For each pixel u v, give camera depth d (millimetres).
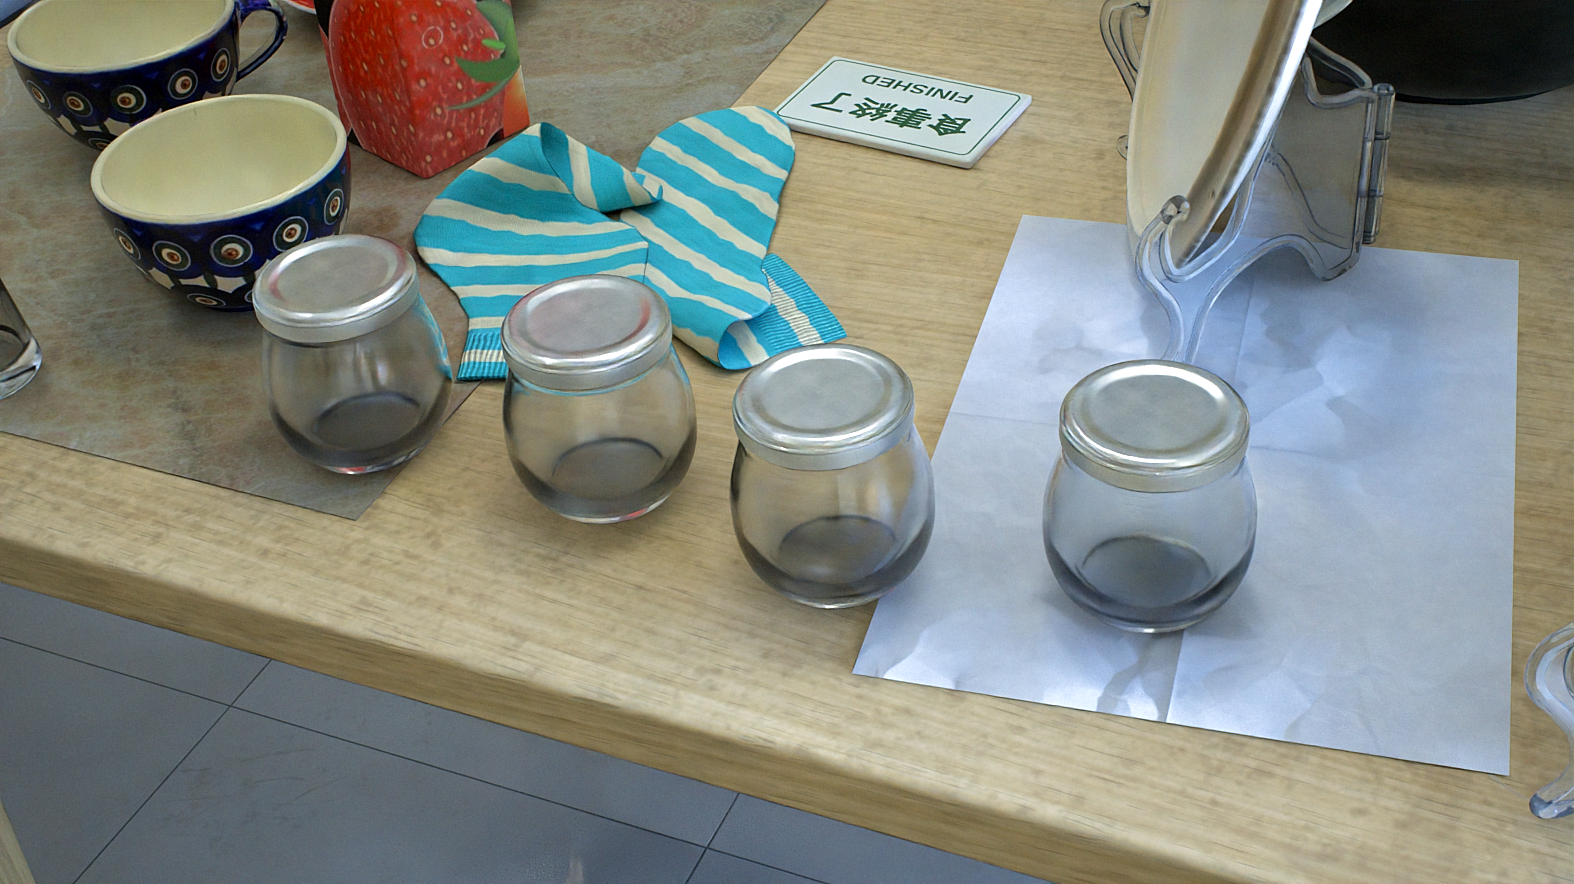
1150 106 877
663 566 732
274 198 830
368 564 744
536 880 1551
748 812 1591
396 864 1573
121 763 1680
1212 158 732
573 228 913
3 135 1028
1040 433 777
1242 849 611
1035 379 805
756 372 692
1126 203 876
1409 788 626
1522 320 816
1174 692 664
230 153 917
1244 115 711
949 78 1011
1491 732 640
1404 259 855
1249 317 829
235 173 920
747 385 687
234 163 919
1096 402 665
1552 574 697
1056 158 942
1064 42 1033
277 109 905
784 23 1069
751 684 681
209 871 1580
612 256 885
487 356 839
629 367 708
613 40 1067
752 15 1079
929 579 715
